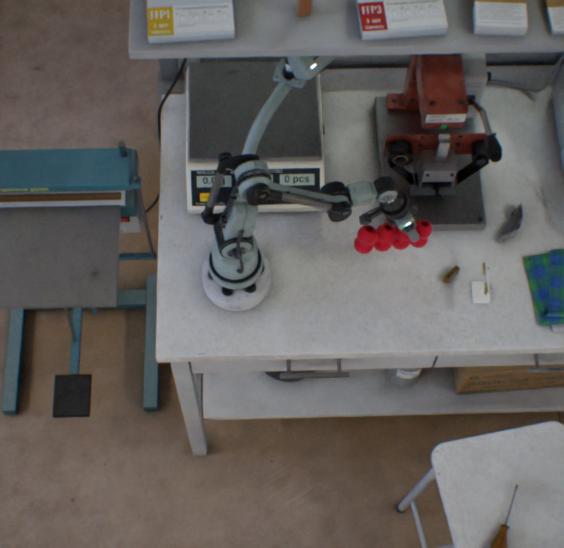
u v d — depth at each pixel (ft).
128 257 8.621
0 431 9.776
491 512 7.534
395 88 8.080
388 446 9.763
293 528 9.433
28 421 9.820
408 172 7.504
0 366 10.045
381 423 9.856
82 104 11.314
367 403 9.248
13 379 9.871
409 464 9.694
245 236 6.643
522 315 7.293
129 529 9.411
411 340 7.204
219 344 7.174
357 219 7.595
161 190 7.675
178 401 9.921
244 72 7.706
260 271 7.073
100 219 7.678
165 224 7.557
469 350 7.190
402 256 7.474
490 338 7.218
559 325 7.233
